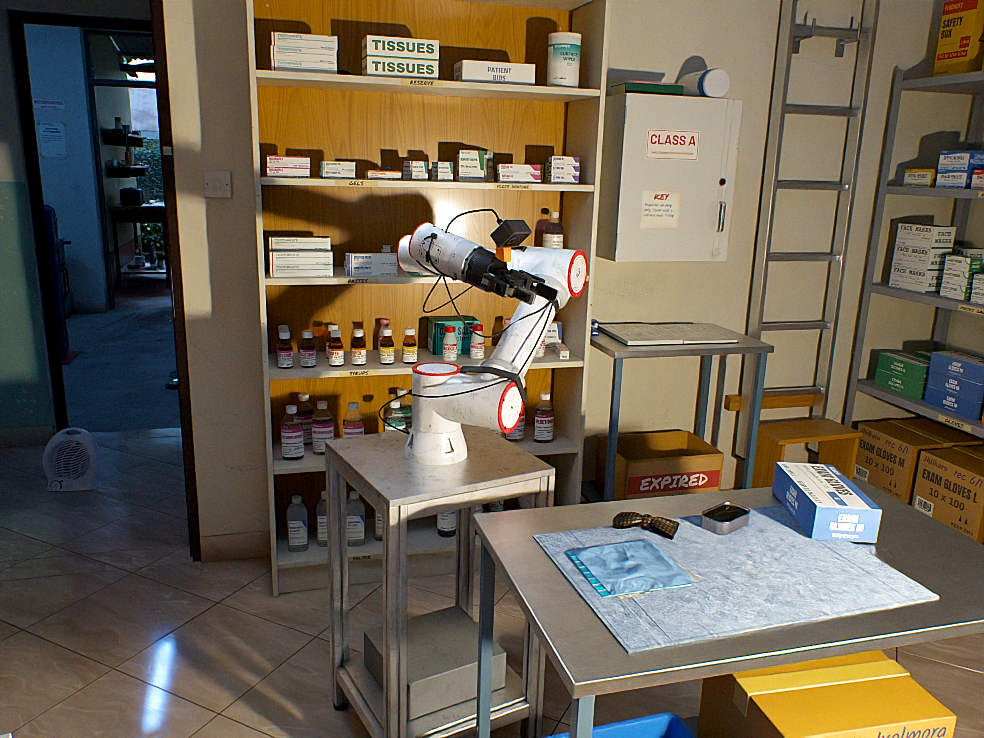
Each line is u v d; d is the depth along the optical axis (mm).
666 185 2739
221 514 2872
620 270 3052
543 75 2761
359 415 2893
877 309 3422
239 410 2795
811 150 3143
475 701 1951
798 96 3068
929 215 3371
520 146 2803
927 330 3523
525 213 2869
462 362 2698
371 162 2680
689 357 3231
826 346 3304
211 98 2522
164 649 2371
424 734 1838
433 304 2862
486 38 2679
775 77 2986
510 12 2679
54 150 6998
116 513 3263
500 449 1934
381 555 2745
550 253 1963
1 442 3952
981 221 3286
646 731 1645
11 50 3580
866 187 3253
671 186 2745
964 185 2884
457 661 1941
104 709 2106
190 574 2802
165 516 3249
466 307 2898
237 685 2218
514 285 1437
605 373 3146
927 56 3176
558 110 2807
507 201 2840
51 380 3990
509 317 2953
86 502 3358
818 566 1395
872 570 1387
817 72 3065
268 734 2034
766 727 1455
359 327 2811
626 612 1232
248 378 2775
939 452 3081
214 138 2554
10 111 3619
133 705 2125
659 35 2861
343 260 2737
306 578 2709
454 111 2711
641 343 2756
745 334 3275
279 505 2897
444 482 1722
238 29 2494
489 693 1645
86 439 3478
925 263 3074
